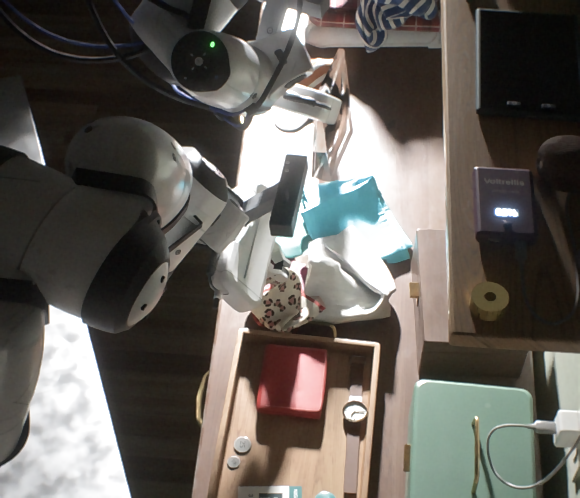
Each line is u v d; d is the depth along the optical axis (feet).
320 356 5.007
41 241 2.955
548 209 3.759
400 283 5.378
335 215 5.555
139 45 4.184
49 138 9.999
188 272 9.009
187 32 3.979
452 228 3.702
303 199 5.685
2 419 3.071
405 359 5.092
